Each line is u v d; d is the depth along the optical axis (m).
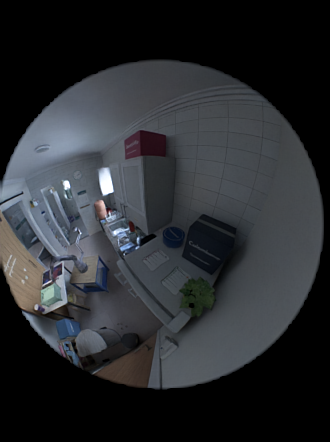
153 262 0.571
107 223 1.988
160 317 0.314
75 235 2.835
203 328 0.205
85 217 2.542
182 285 0.446
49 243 1.541
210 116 0.299
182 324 0.272
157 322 1.105
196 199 0.676
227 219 0.547
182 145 0.545
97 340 0.447
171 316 0.324
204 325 0.220
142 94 0.255
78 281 1.073
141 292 0.418
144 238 1.184
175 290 0.424
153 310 0.343
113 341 0.586
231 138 0.306
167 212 0.868
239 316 0.114
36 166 0.649
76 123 0.353
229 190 0.466
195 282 0.352
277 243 0.130
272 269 0.110
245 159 0.313
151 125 0.613
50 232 1.519
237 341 0.056
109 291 1.507
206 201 0.620
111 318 1.066
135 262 0.571
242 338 0.053
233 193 0.454
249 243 0.372
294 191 0.083
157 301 0.390
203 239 0.432
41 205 1.303
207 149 0.444
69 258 0.988
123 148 1.102
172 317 0.320
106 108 0.326
